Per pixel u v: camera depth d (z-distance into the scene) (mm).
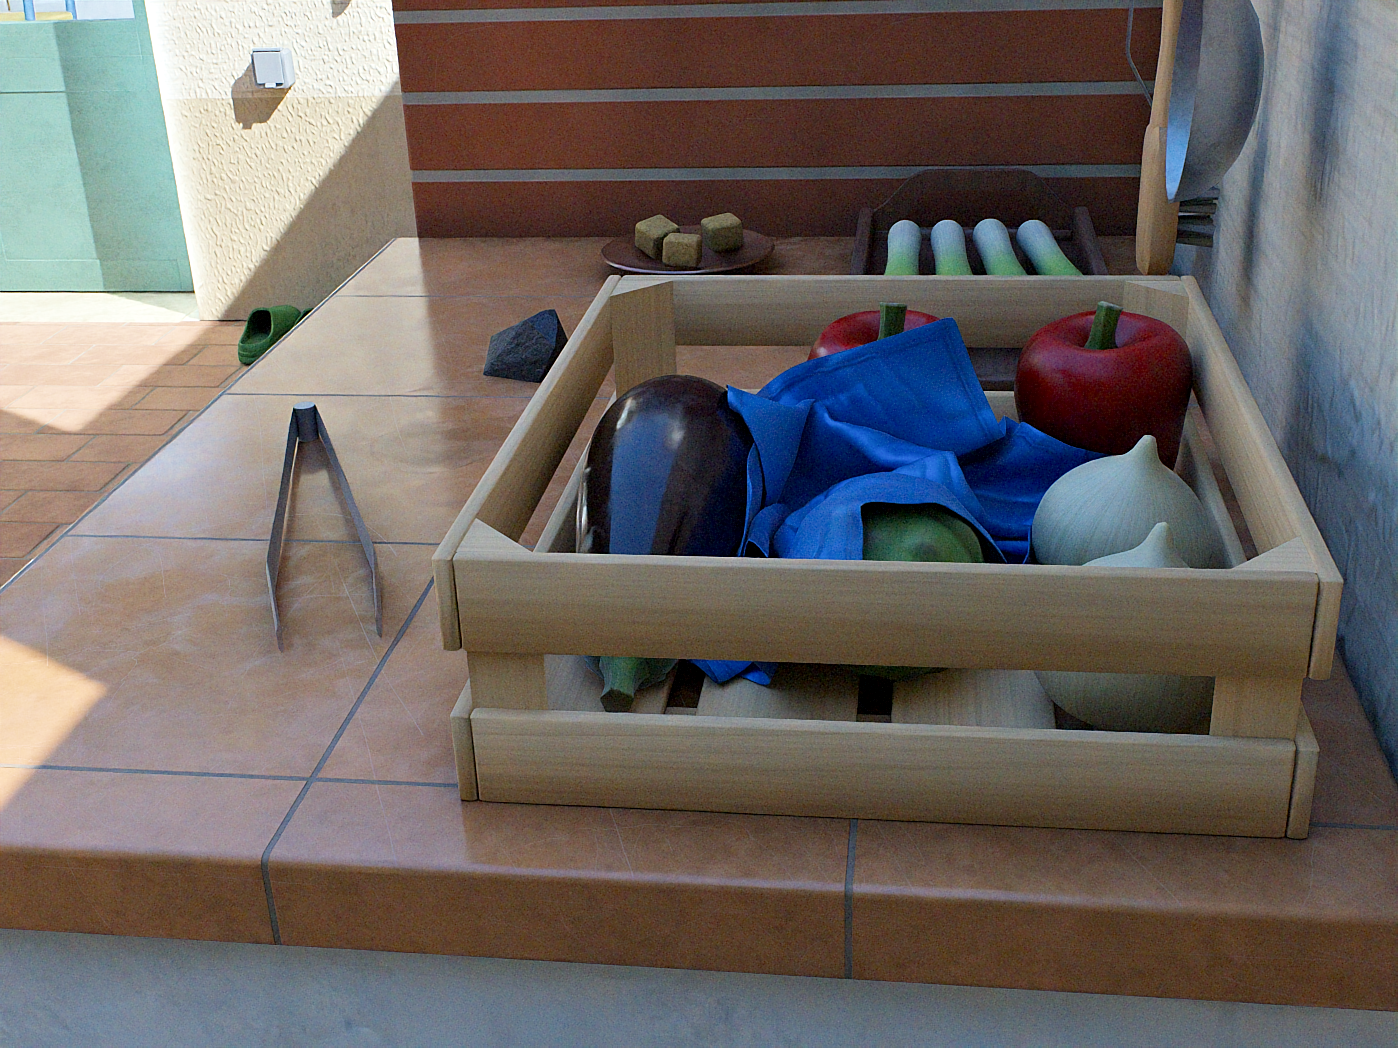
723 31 1244
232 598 760
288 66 3794
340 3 3751
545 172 1309
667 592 554
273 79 3793
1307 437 790
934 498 617
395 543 808
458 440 930
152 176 4210
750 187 1292
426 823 591
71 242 4318
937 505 626
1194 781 558
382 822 593
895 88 1245
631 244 1240
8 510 3082
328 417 972
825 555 610
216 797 611
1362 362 693
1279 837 563
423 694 674
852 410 752
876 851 565
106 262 4326
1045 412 748
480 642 573
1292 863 550
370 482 879
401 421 961
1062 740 558
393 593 759
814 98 1256
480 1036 623
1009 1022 586
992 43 1222
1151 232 925
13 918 603
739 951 564
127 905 593
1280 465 604
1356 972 534
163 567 793
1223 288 1021
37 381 3752
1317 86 785
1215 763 554
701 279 853
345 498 844
